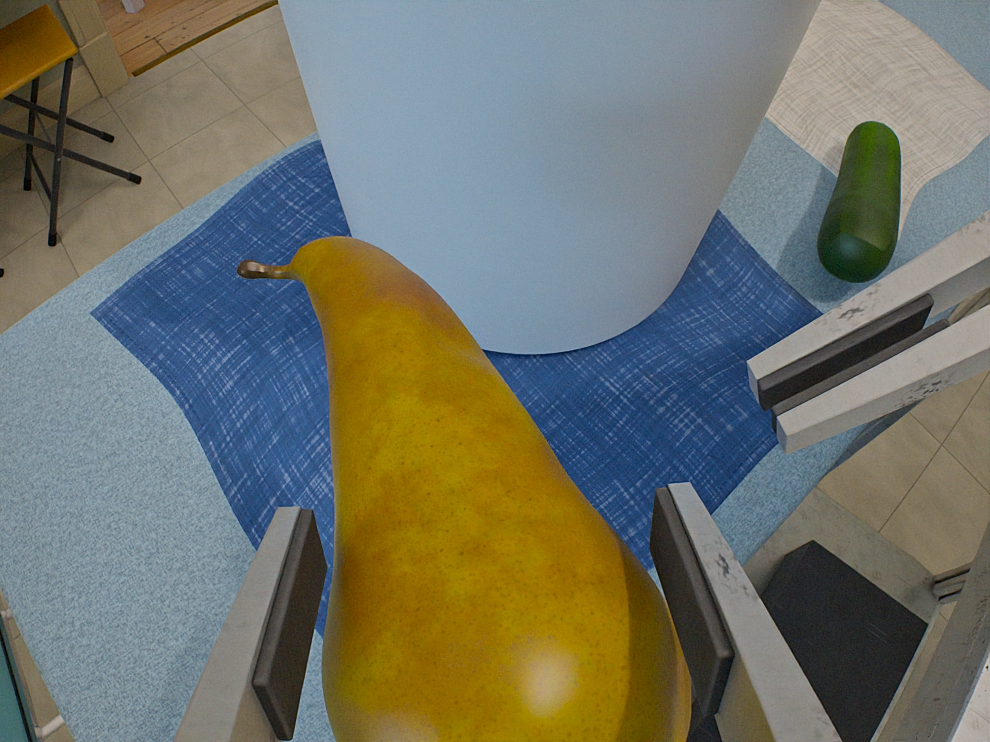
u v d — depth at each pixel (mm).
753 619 73
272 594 81
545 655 83
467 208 243
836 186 386
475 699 80
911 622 876
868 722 810
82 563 292
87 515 304
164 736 258
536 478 102
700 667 78
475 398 111
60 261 1452
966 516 1207
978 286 102
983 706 245
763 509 316
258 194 401
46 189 1415
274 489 314
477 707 79
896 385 92
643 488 319
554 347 340
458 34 172
